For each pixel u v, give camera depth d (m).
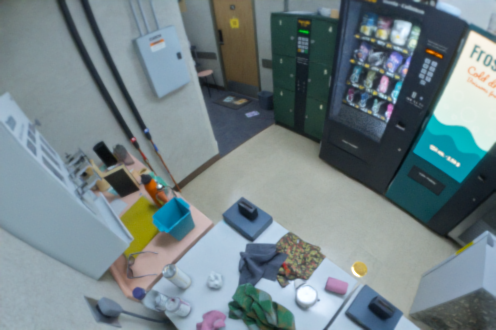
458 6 0.684
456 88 0.913
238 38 2.317
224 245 0.946
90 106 1.027
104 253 0.646
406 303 1.706
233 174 2.379
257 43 2.215
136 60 1.051
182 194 2.282
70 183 0.521
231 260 0.915
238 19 2.020
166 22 0.972
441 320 1.412
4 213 0.286
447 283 1.278
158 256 0.955
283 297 0.843
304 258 0.896
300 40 1.535
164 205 0.919
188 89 1.570
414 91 1.143
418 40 0.835
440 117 1.148
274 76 2.090
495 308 0.912
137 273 0.920
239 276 0.875
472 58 0.689
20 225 0.340
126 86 1.142
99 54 0.817
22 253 0.338
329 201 2.177
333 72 1.433
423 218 1.947
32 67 0.508
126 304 0.761
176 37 1.068
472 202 1.411
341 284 0.803
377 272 1.837
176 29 1.071
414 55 0.936
